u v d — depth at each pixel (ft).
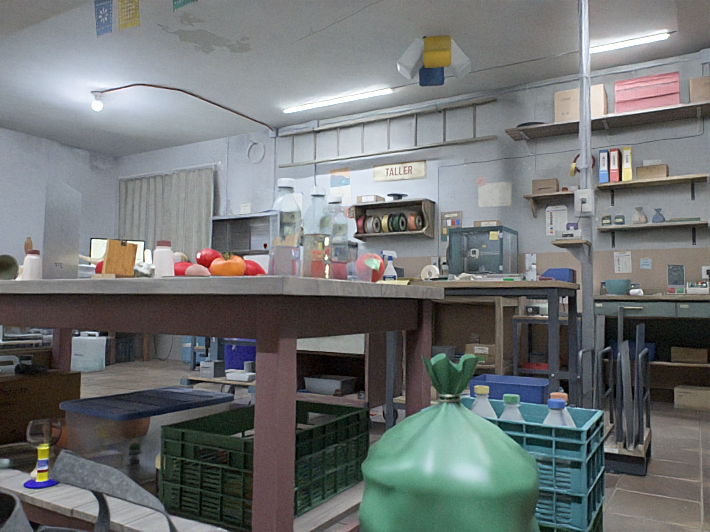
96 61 15.015
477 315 16.440
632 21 12.555
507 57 14.468
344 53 14.350
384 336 10.726
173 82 16.402
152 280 4.117
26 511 4.984
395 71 15.430
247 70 15.483
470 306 16.562
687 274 13.858
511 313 15.951
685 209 13.963
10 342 17.230
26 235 21.636
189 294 4.224
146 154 24.116
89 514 4.504
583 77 9.856
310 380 11.290
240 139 21.477
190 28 13.127
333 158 18.902
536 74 15.517
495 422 4.491
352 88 16.697
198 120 19.847
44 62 15.119
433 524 3.104
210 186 21.743
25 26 11.596
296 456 4.508
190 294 4.214
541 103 15.884
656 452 9.166
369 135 18.634
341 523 6.083
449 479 3.139
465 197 16.840
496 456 3.297
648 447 8.795
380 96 17.319
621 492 7.187
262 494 3.624
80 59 14.902
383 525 3.171
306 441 4.597
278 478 3.594
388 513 3.186
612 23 12.655
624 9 12.050
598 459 4.660
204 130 21.008
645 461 7.878
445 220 17.071
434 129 17.477
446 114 17.307
